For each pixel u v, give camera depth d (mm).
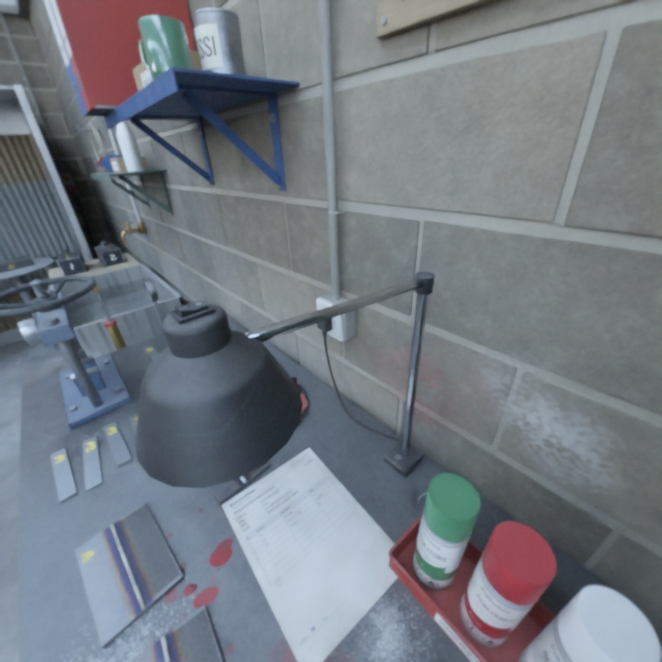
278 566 495
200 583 478
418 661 392
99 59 675
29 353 2756
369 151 520
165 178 1356
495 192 399
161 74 467
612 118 295
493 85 358
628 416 376
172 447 215
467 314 494
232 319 1273
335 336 715
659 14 251
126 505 594
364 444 701
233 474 222
